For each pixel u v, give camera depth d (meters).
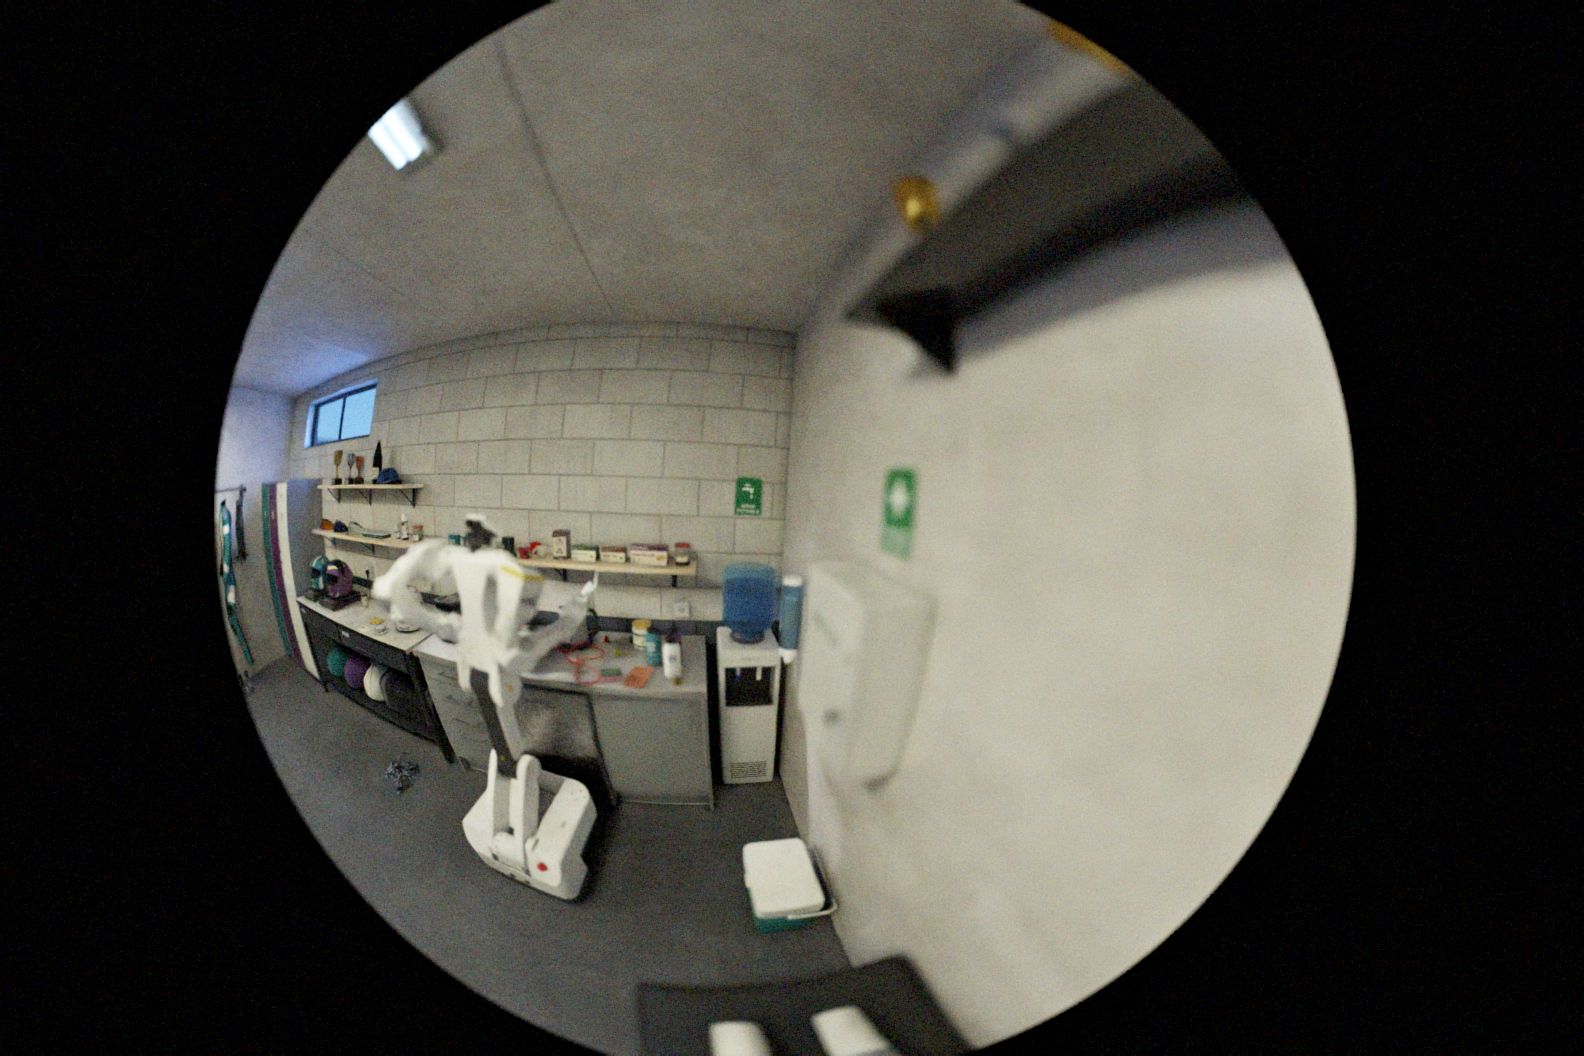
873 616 0.622
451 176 0.302
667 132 0.475
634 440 1.772
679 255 1.106
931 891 0.412
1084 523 0.334
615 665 1.462
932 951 0.290
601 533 1.775
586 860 0.931
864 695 0.633
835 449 1.240
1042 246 0.274
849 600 0.686
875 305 0.546
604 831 1.136
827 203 0.804
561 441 1.676
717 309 1.611
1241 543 0.121
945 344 0.585
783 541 1.995
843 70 0.281
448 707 1.108
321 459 1.045
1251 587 0.102
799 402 1.772
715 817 1.437
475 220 0.560
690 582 1.905
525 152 0.379
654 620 1.881
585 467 1.722
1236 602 0.119
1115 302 0.242
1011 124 0.181
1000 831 0.339
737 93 0.366
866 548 0.966
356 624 0.952
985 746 0.441
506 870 0.580
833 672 0.741
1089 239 0.219
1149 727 0.187
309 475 0.981
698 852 1.169
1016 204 0.222
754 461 1.919
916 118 0.398
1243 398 0.103
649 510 1.822
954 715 0.536
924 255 0.374
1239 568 0.121
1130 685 0.231
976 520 0.548
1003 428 0.478
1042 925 0.143
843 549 1.136
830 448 1.289
